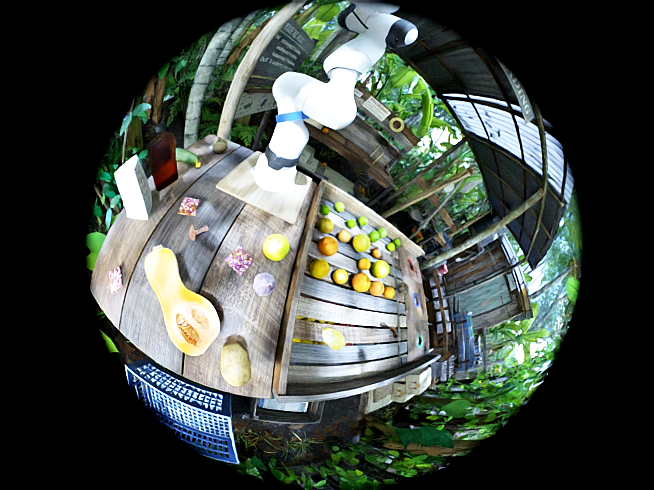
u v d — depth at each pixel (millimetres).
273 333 294
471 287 2155
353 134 1622
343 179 2089
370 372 396
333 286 493
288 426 506
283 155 371
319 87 216
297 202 522
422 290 887
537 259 763
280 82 197
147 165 407
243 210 390
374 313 542
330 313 437
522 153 390
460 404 518
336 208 672
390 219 3140
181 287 175
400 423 804
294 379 273
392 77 1380
